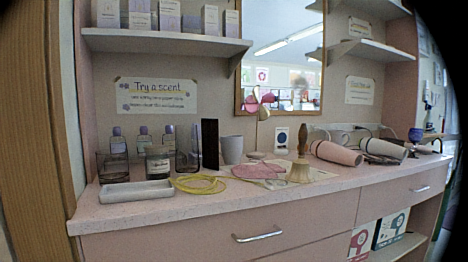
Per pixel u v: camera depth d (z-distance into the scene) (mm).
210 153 724
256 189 551
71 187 420
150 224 437
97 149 737
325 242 654
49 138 350
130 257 452
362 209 688
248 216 533
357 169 719
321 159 873
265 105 884
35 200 359
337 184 598
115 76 756
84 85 575
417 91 1046
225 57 865
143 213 429
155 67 795
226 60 878
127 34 576
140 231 449
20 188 347
